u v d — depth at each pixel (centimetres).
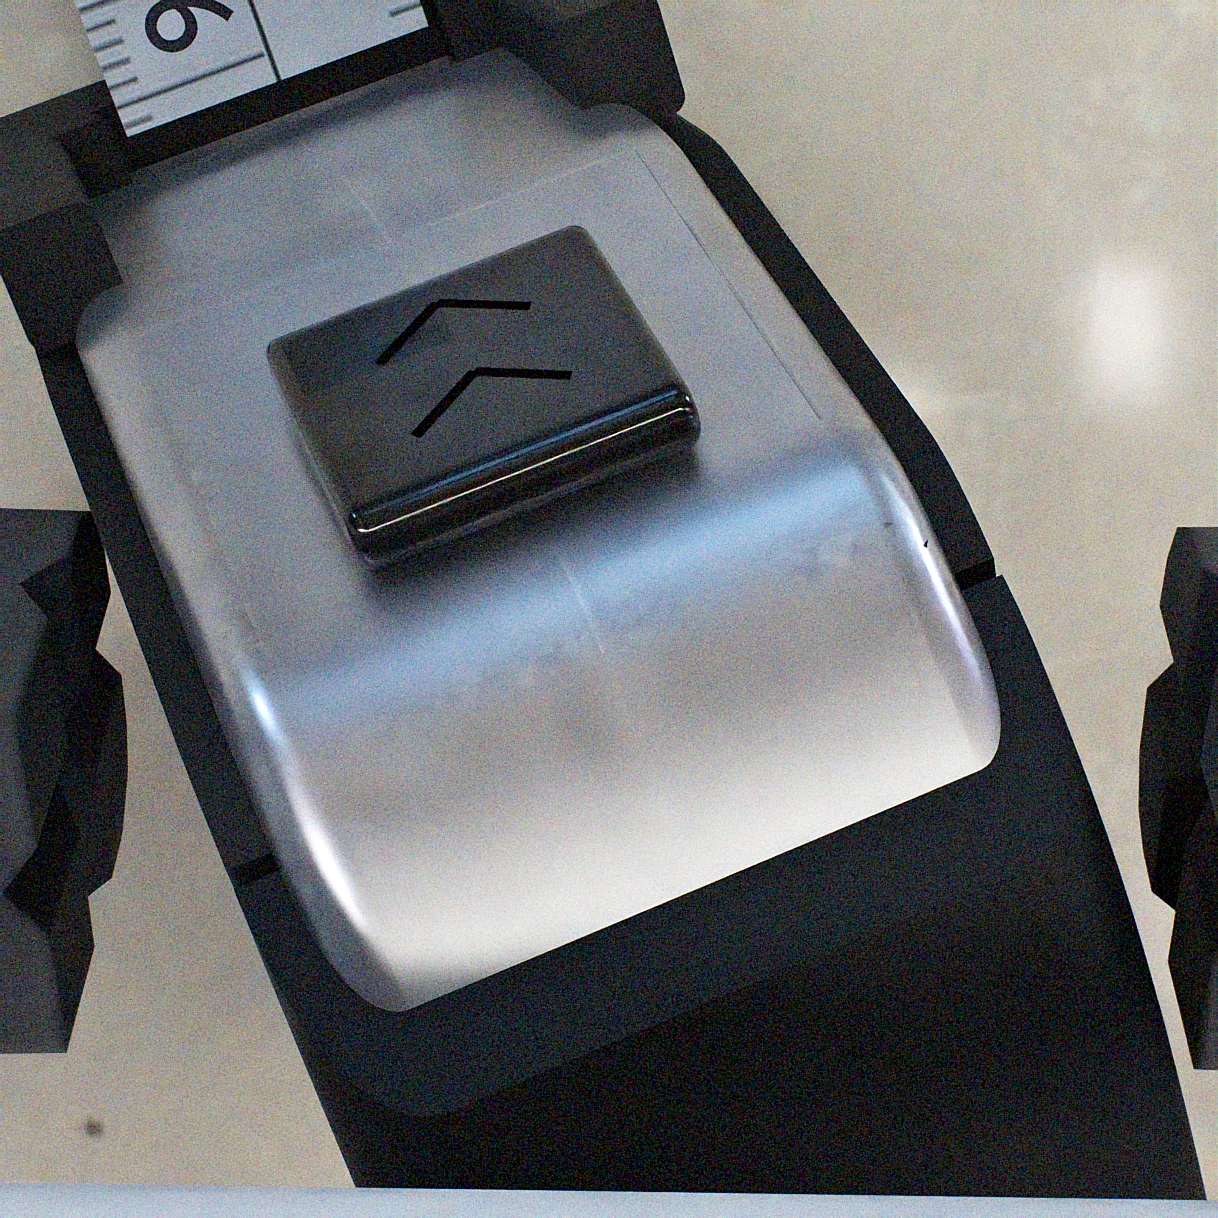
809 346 10.6
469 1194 7.0
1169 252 15.8
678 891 9.8
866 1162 10.0
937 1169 10.1
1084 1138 10.2
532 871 9.8
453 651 9.9
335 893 9.7
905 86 15.0
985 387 15.8
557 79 12.3
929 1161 10.0
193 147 13.4
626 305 10.4
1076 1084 10.1
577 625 9.9
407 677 9.8
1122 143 15.5
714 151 11.9
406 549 9.9
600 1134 9.7
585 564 10.0
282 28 13.2
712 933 9.8
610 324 10.3
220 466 10.7
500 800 9.8
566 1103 9.6
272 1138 16.3
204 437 10.8
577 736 9.8
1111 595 16.6
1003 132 15.3
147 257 12.0
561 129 11.9
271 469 10.6
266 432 10.7
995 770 10.0
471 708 9.8
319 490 10.5
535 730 9.8
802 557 10.0
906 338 15.6
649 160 11.5
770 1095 9.8
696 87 14.7
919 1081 9.9
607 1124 9.7
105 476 11.1
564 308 10.4
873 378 10.7
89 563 11.3
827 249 15.3
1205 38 15.4
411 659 9.9
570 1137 9.7
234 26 13.1
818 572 10.0
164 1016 15.8
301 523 10.4
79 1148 16.0
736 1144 9.8
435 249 11.3
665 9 14.5
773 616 9.9
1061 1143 10.2
